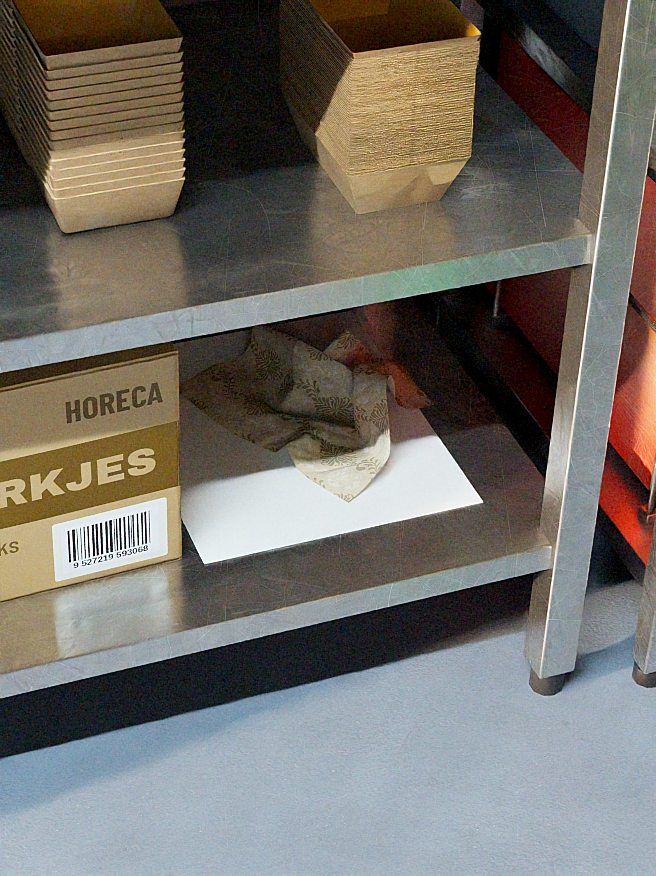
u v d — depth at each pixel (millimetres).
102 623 1810
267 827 1885
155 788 1920
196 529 1917
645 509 2041
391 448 2029
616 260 1718
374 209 1721
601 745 1984
